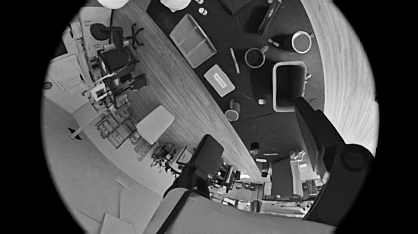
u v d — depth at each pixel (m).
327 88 0.600
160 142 4.523
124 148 3.531
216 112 1.648
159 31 0.984
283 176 0.589
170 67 1.385
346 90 0.437
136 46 1.281
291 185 0.456
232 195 3.874
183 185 0.059
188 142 2.929
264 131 0.604
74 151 0.890
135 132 3.828
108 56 1.000
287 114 0.451
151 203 2.239
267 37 0.271
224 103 0.598
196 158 0.078
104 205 0.663
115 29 0.616
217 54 0.414
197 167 0.077
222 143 2.200
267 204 2.551
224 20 0.287
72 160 0.678
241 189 3.814
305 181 1.975
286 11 0.161
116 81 2.335
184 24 0.344
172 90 1.720
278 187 0.563
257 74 0.402
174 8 0.272
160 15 0.325
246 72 0.419
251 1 0.183
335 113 0.661
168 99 1.945
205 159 0.084
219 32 0.334
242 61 0.392
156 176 4.328
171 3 0.227
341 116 0.612
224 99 0.578
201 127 2.110
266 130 0.591
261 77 0.402
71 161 0.636
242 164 2.555
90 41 0.826
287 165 0.609
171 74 1.475
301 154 0.503
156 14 0.322
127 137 3.515
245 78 0.442
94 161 1.518
